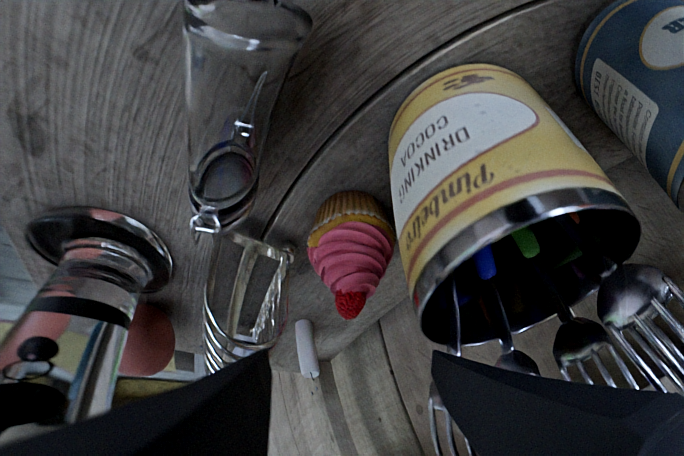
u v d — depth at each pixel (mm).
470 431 70
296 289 148
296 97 58
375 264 135
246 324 111
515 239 159
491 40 107
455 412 74
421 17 74
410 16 70
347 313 117
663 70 96
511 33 108
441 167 78
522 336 299
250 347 62
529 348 294
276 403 335
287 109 58
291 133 70
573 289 169
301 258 134
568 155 91
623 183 332
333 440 202
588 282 166
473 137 82
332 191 120
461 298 144
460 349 110
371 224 132
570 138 104
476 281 159
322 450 290
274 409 333
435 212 74
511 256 178
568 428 51
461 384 72
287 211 100
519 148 82
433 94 95
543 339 295
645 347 122
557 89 159
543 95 158
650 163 131
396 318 330
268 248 91
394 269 219
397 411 293
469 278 157
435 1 70
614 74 116
